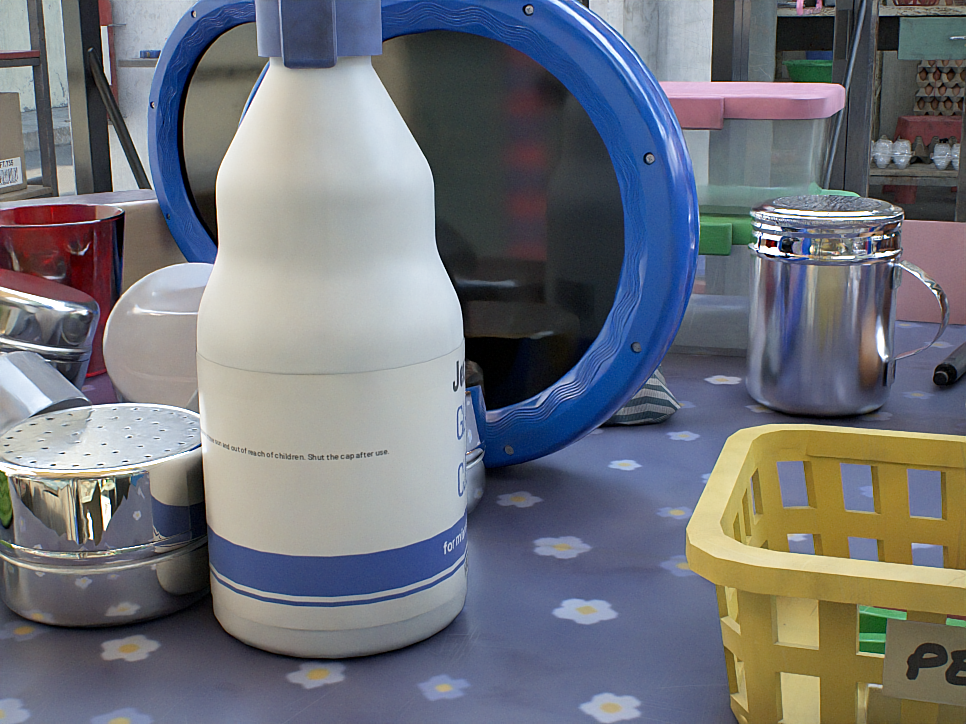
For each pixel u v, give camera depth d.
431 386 0.401
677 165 0.508
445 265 0.559
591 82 0.508
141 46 4.210
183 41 0.852
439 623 0.421
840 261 0.613
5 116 3.439
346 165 0.383
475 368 0.525
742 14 1.353
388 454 0.395
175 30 0.853
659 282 0.514
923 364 0.732
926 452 0.430
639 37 3.466
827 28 4.240
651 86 0.512
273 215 0.384
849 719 0.351
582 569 0.473
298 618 0.403
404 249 0.395
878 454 0.434
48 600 0.426
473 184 0.546
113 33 4.171
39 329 0.629
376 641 0.408
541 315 0.547
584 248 0.533
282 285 0.386
